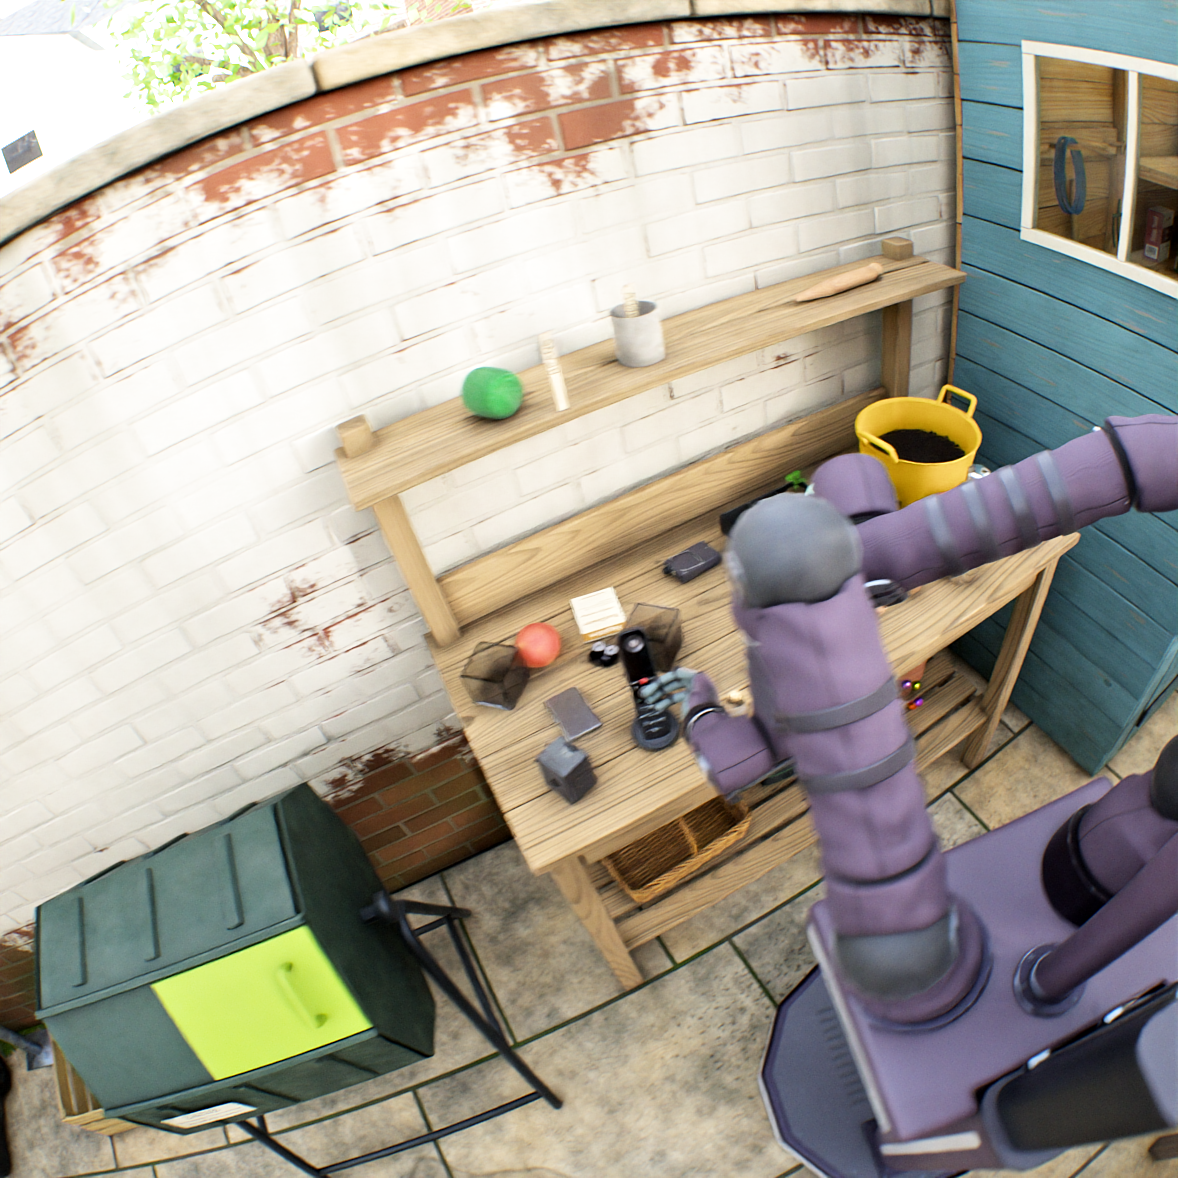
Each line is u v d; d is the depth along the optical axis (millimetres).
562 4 802
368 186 890
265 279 898
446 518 1281
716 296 1260
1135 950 573
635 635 1048
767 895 1690
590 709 1145
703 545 1369
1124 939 430
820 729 479
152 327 852
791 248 1268
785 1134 1045
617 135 999
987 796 1743
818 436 1503
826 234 1281
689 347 1099
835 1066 1129
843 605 473
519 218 1021
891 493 606
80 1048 717
